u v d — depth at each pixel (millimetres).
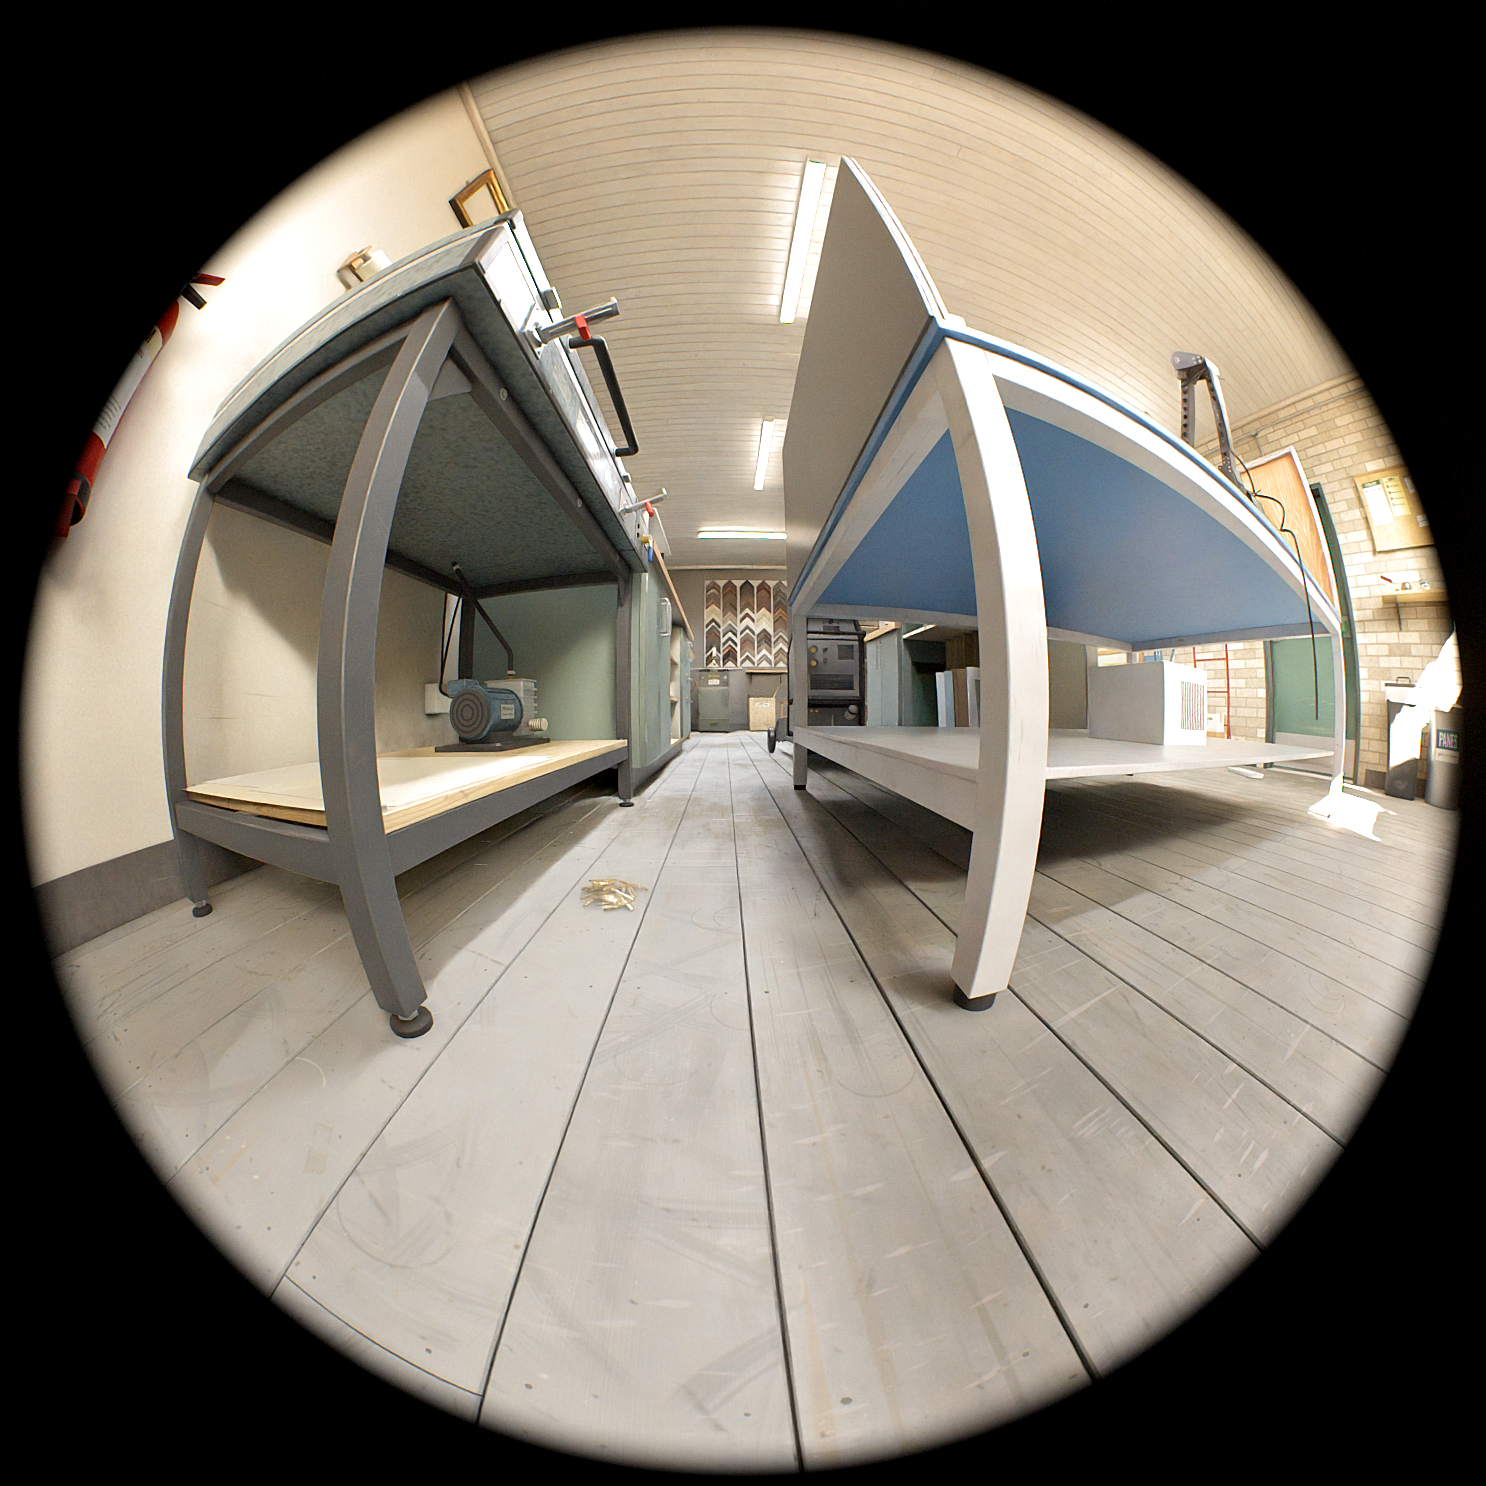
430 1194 107
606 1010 353
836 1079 265
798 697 1518
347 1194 68
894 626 2607
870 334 400
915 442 423
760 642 6717
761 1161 189
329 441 313
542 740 1097
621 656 1231
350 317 142
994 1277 64
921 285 240
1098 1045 221
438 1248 69
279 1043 154
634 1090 252
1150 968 290
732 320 1671
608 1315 62
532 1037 295
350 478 201
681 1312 72
